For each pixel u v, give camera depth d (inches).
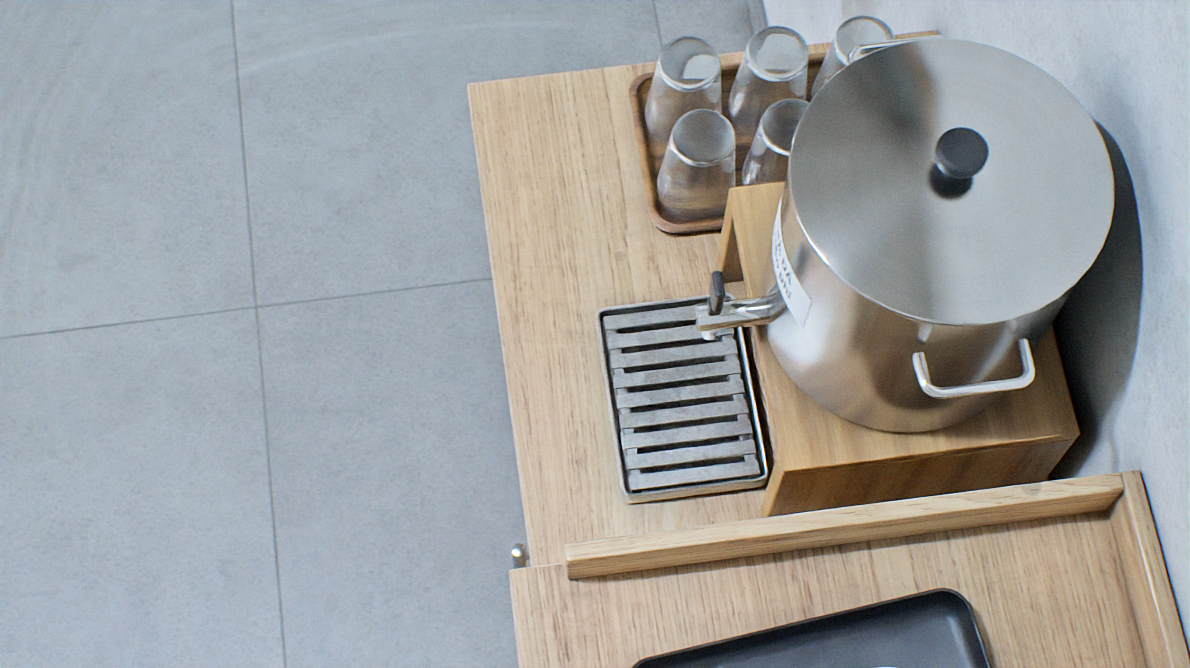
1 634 92.69
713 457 60.45
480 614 93.02
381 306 99.33
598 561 51.79
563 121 65.95
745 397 61.85
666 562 52.83
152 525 94.79
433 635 92.62
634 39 105.50
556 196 64.84
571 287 63.53
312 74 104.70
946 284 47.45
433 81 104.51
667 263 63.86
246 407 97.19
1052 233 47.95
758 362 62.48
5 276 100.05
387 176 102.26
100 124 103.52
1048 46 55.83
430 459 96.09
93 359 98.23
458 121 103.54
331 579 93.71
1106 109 51.65
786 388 55.81
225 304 99.40
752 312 55.12
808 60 66.12
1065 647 52.43
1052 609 52.84
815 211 48.33
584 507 60.58
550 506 60.60
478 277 99.96
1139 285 50.83
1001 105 49.26
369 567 93.94
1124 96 50.17
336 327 98.88
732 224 59.23
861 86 49.67
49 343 98.58
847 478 56.30
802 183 48.66
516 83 66.53
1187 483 49.16
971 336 48.19
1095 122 52.64
